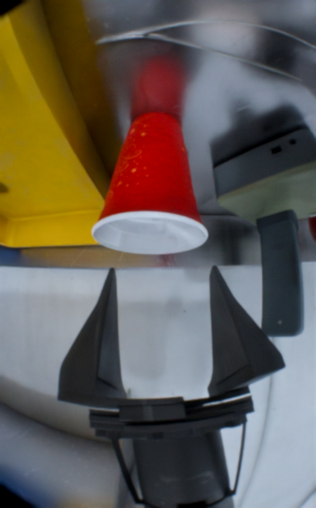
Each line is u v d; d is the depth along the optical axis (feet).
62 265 1.026
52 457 0.432
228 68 0.295
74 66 0.247
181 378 0.962
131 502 0.257
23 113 0.314
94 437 0.792
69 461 0.461
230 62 0.277
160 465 0.170
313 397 0.907
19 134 0.383
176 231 0.530
